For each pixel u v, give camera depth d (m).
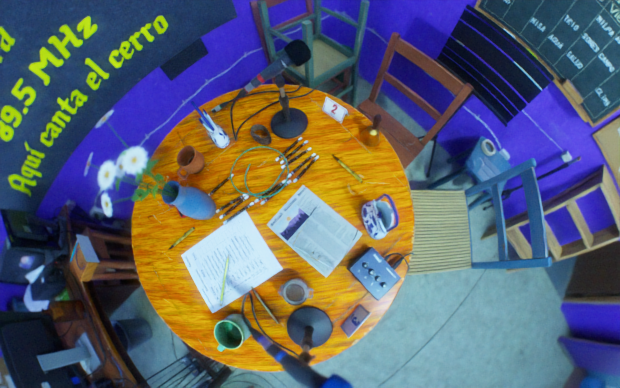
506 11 0.532
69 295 0.498
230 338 0.497
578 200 0.701
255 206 0.653
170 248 0.598
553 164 0.787
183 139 0.730
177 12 0.651
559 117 0.627
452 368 1.044
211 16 0.794
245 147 0.715
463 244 0.908
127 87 0.735
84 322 0.470
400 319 1.190
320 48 1.263
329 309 0.562
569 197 0.670
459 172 1.138
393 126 1.092
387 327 1.176
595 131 0.461
